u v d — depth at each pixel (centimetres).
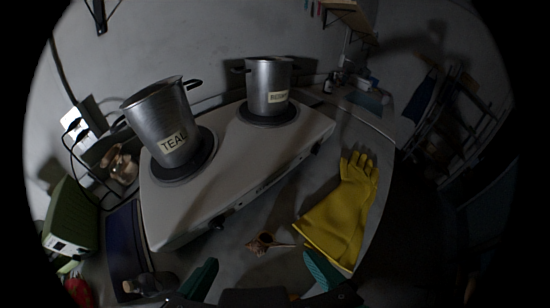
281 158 22.4
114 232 9.7
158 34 15.6
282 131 27.7
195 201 15.7
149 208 13.2
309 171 27.9
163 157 15.9
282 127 28.7
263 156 22.5
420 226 68.8
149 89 14.9
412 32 52.3
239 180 18.9
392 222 83.9
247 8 25.4
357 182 24.0
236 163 21.2
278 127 28.7
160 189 16.0
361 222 18.7
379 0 54.4
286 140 25.7
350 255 14.5
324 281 6.0
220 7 20.7
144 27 11.5
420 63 68.7
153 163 18.7
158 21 13.1
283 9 31.8
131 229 12.2
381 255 63.1
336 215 19.4
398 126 141.6
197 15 18.9
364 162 28.9
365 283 48.6
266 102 27.2
